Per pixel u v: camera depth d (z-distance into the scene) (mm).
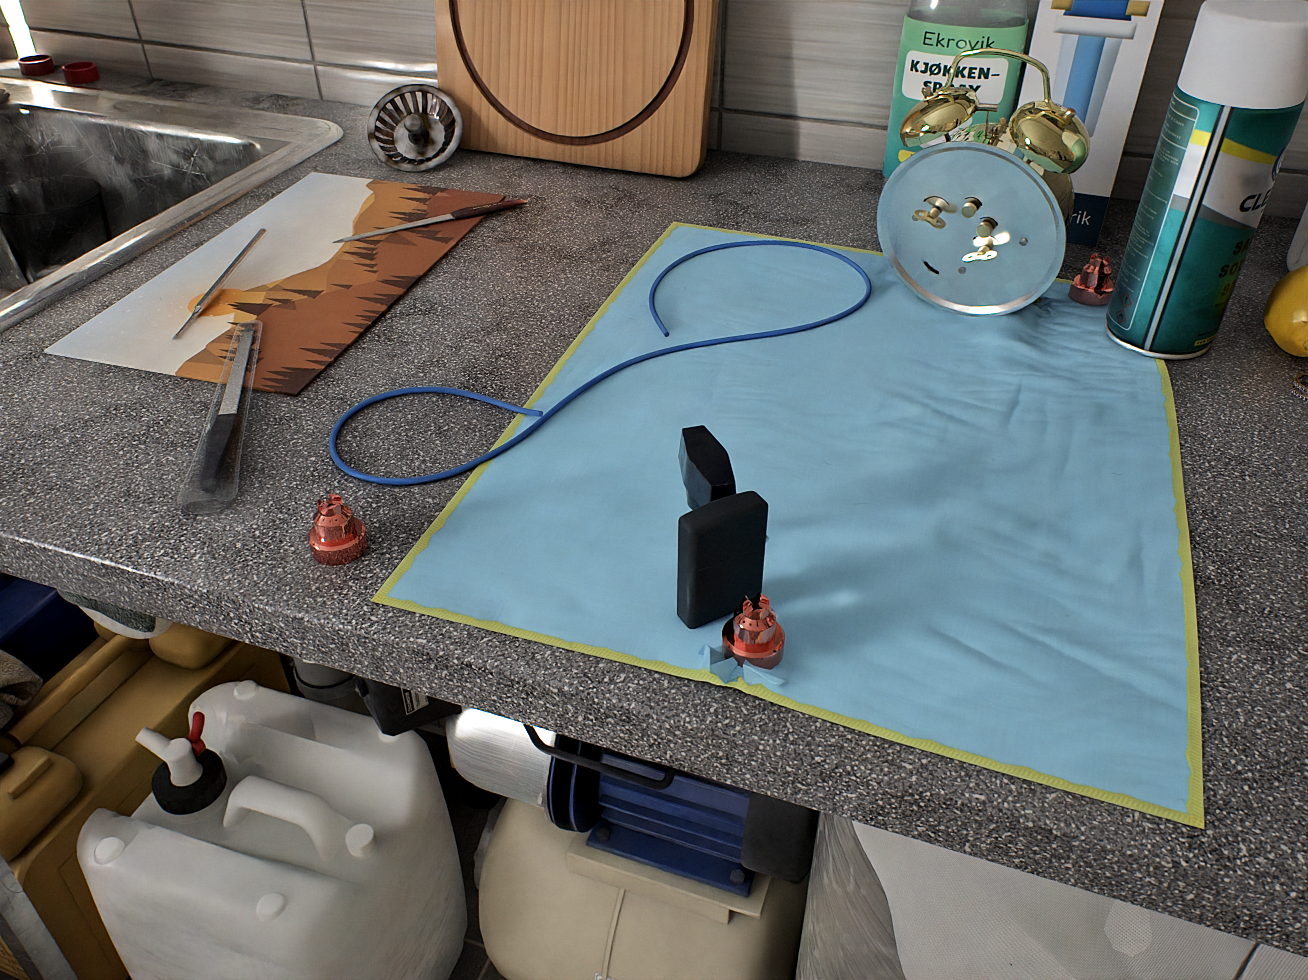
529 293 706
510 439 569
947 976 605
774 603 467
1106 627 455
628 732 430
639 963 1059
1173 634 452
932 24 743
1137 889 380
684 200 831
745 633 427
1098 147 721
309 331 660
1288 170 783
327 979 990
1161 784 391
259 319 673
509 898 1099
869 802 404
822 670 436
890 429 575
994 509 520
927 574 482
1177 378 617
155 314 678
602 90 850
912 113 620
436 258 743
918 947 615
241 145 943
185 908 977
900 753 403
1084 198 742
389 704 900
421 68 974
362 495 532
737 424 580
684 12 805
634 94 843
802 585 477
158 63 1073
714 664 426
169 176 990
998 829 387
